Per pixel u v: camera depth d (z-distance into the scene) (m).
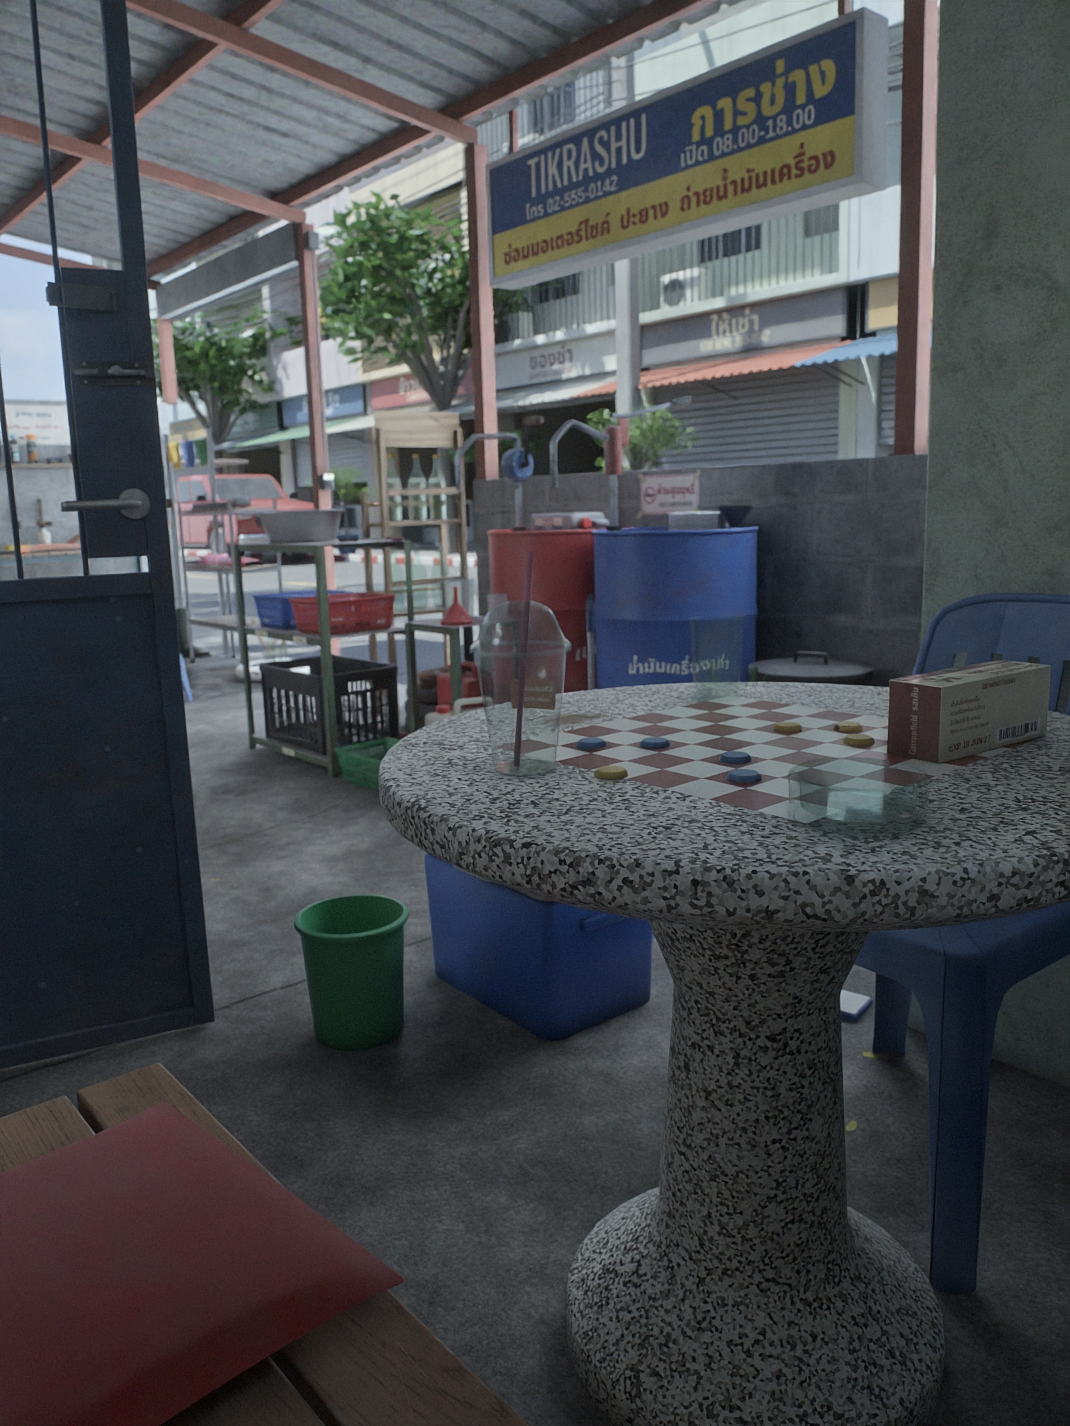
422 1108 1.738
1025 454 1.631
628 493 4.269
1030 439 1.622
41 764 1.833
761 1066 1.082
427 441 4.930
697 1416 1.055
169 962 1.987
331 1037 1.932
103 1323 0.631
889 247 12.936
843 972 1.079
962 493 1.719
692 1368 1.085
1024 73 1.543
